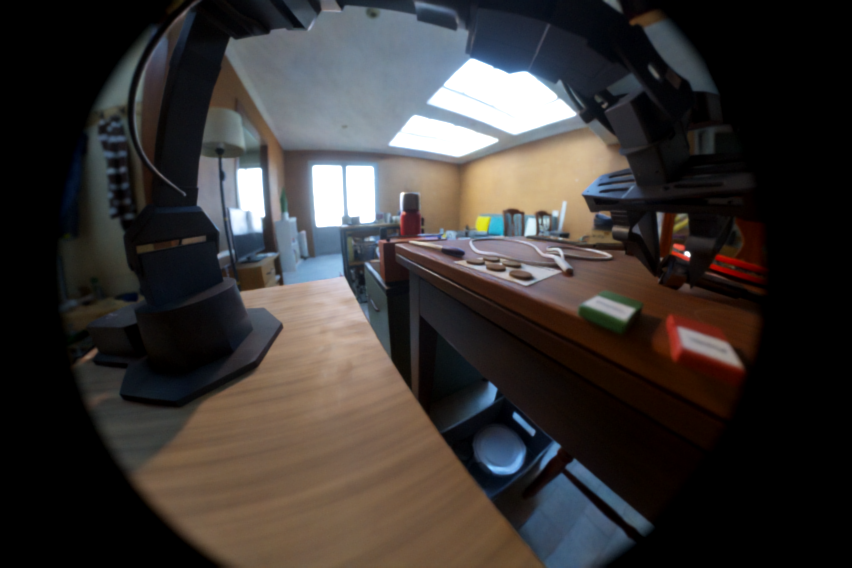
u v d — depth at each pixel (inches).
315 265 127.70
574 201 97.82
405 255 13.25
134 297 23.84
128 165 22.47
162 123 3.59
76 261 18.25
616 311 3.00
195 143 4.95
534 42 2.96
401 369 22.96
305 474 3.17
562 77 3.67
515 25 2.73
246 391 5.27
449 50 48.14
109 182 18.76
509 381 6.45
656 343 2.21
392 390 6.12
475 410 27.39
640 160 3.52
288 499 2.54
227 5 2.88
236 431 3.79
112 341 4.21
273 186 101.10
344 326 10.23
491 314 6.30
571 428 4.03
